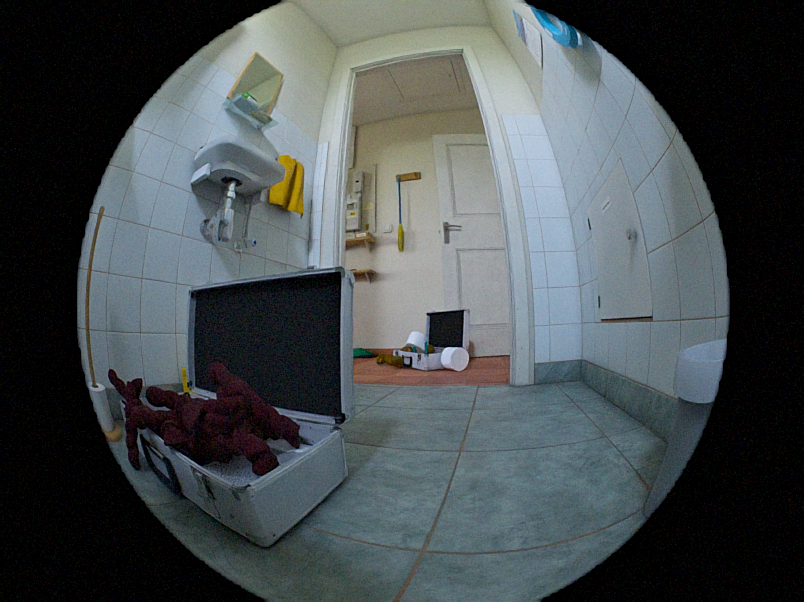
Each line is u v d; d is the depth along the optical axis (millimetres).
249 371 547
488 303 2323
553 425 623
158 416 288
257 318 558
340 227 1455
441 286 2582
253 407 390
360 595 148
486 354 2295
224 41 506
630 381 562
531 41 702
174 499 218
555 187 1141
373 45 1508
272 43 873
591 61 349
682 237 299
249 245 947
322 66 1437
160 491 212
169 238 655
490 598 124
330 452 399
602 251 780
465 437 642
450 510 334
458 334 1950
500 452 525
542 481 369
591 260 914
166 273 653
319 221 1460
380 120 2859
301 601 112
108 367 383
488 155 2396
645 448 331
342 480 421
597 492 274
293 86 1191
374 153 2853
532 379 1141
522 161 1189
